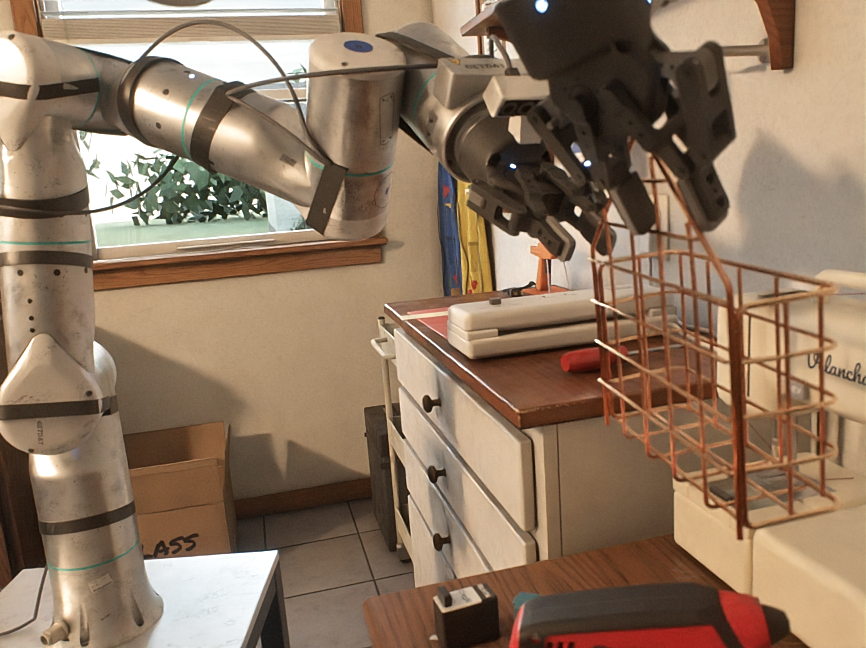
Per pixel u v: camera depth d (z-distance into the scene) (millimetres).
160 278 2379
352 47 719
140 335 2408
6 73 802
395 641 675
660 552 796
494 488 973
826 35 867
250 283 2470
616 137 424
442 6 2348
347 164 757
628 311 1086
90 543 986
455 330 1079
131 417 2448
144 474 2062
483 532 1053
